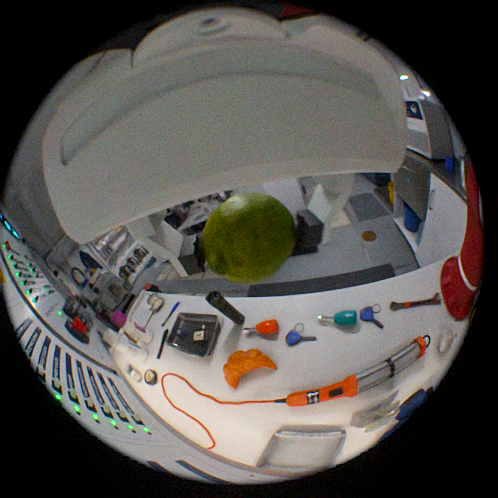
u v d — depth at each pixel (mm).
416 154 434
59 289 724
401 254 892
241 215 72
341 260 1292
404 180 677
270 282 1557
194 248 79
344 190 62
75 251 2300
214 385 283
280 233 75
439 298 111
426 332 99
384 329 196
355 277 1080
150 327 573
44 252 676
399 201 956
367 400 96
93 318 1028
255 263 72
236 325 421
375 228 1282
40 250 588
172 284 2448
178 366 365
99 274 1827
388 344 164
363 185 1923
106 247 3205
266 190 1569
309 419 129
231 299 512
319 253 1506
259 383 254
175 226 2569
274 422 153
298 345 294
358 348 208
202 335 413
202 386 287
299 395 172
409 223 839
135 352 398
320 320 304
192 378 317
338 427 76
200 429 162
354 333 240
